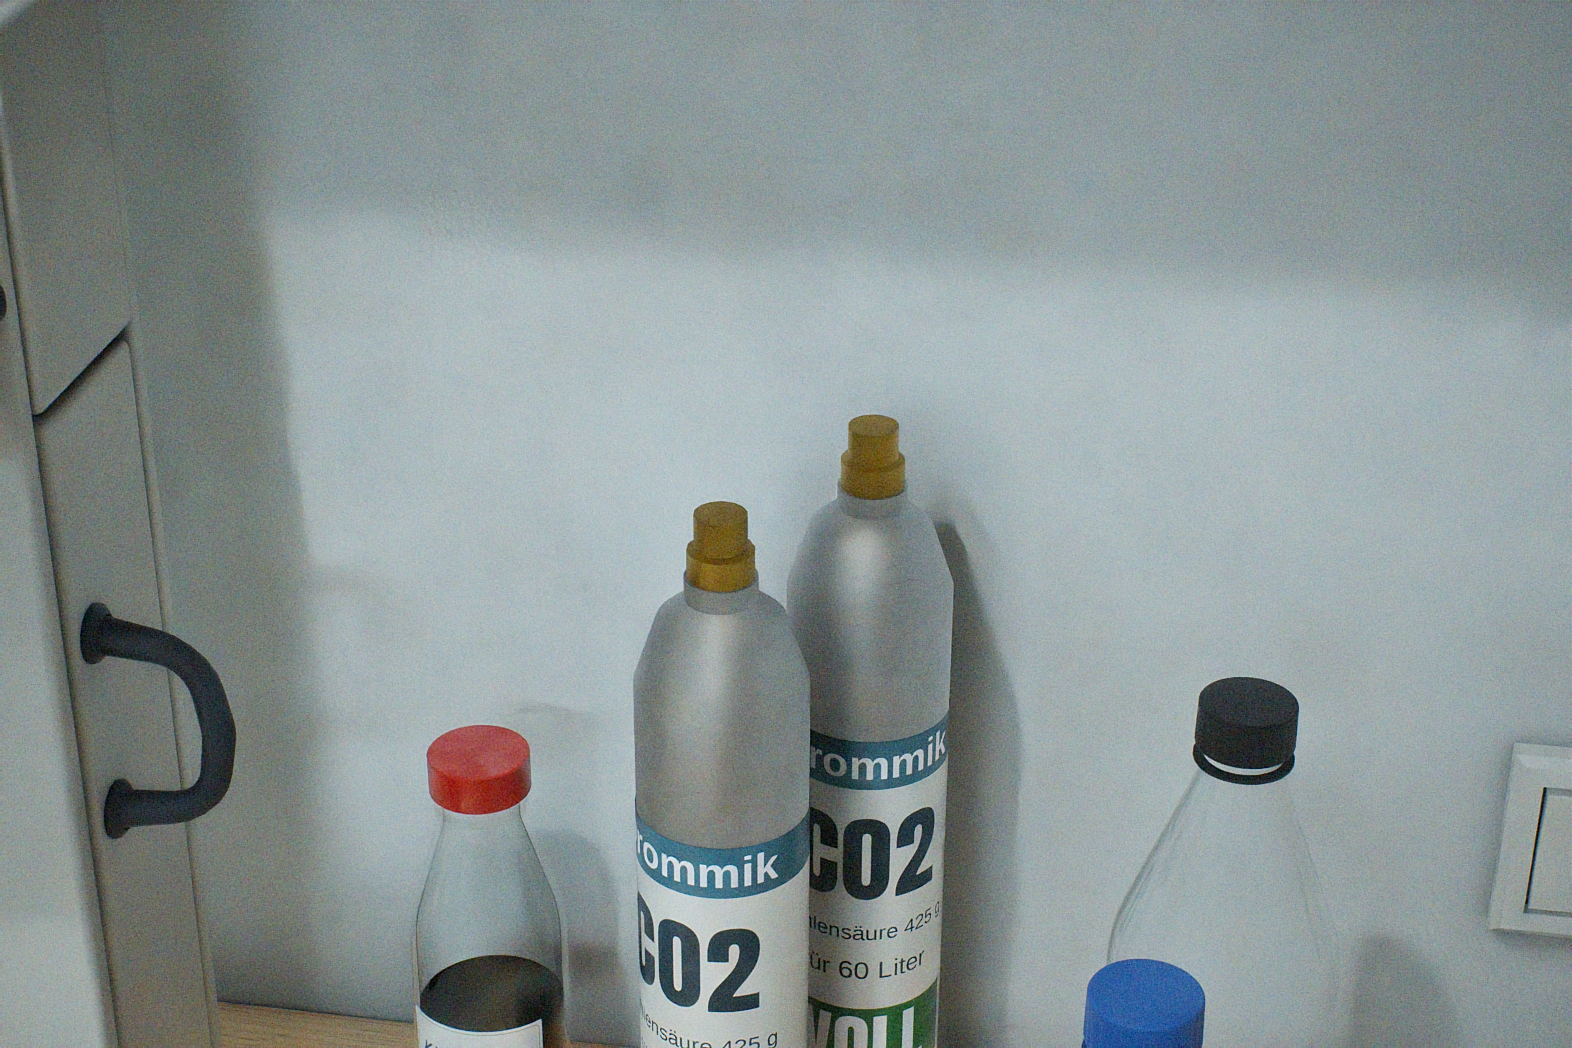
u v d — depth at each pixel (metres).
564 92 0.972
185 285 1.034
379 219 1.007
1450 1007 1.089
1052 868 1.090
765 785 0.905
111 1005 0.954
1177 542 1.014
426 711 1.105
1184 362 0.980
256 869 1.158
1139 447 0.999
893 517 0.952
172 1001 1.010
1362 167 0.936
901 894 1.006
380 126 0.990
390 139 0.992
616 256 0.998
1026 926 1.105
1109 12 0.926
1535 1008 1.082
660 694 0.896
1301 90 0.927
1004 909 1.103
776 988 0.947
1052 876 1.092
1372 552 1.002
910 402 1.006
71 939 0.931
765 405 1.016
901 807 0.988
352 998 1.182
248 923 1.172
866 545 0.947
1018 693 1.055
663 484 1.039
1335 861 1.066
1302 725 1.041
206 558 1.089
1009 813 1.081
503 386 1.031
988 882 1.098
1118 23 0.927
